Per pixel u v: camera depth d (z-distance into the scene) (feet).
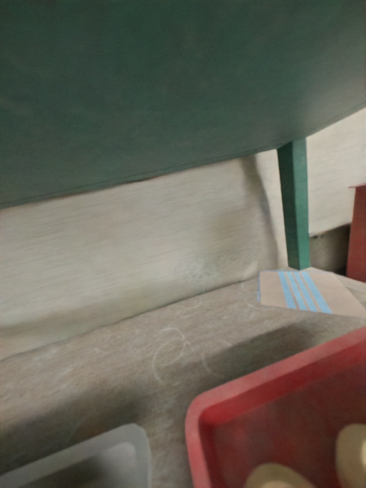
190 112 0.412
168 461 0.509
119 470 0.510
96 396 0.765
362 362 0.631
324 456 0.444
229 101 0.407
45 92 0.259
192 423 0.498
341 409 0.523
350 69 0.400
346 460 0.319
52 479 0.472
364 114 1.295
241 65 0.303
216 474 0.430
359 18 0.267
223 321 1.034
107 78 0.261
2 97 0.249
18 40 0.186
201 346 0.892
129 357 0.939
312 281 1.201
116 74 0.258
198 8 0.199
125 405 0.696
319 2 0.227
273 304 1.067
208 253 1.456
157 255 1.349
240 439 0.513
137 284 1.411
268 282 1.328
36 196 0.793
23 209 1.019
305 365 0.578
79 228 1.134
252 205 1.375
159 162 0.744
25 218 1.039
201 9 0.200
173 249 1.362
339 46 0.317
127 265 1.322
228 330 0.954
